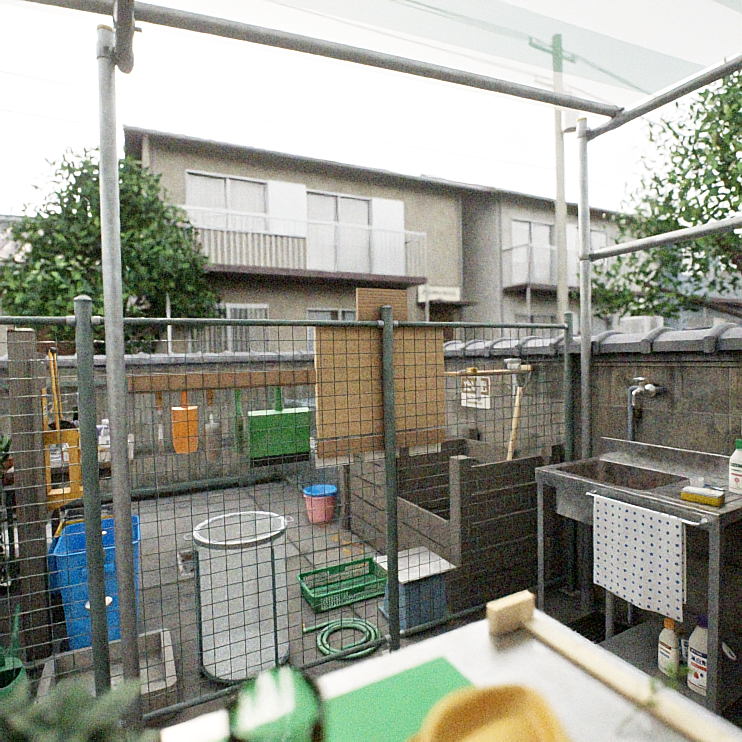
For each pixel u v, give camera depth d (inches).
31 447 78.16
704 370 76.17
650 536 60.63
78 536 89.80
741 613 71.78
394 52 63.55
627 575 63.30
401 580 83.32
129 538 54.87
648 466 79.39
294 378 70.71
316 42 58.08
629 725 21.81
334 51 59.45
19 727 15.54
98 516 58.61
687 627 74.79
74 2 46.49
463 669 26.32
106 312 53.51
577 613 91.19
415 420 81.97
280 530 70.09
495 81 71.37
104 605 59.11
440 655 27.52
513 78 72.96
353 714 23.03
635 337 85.28
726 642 70.40
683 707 22.77
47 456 80.67
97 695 58.72
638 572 61.84
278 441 72.73
